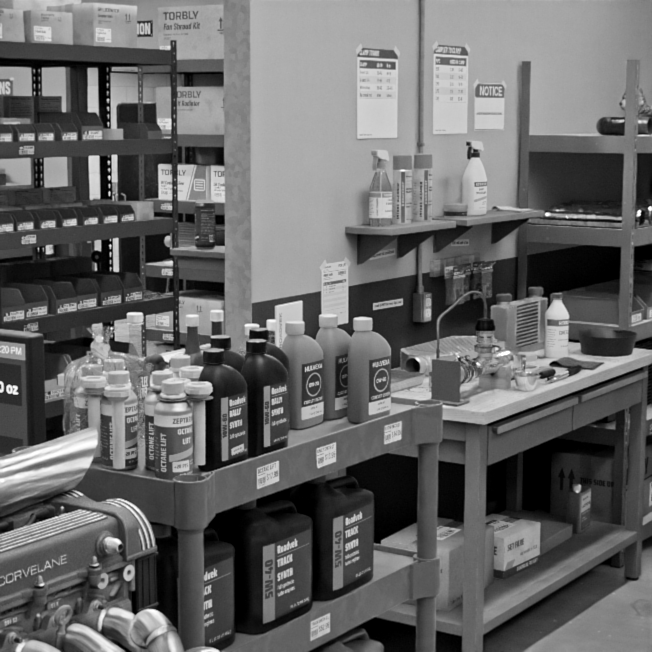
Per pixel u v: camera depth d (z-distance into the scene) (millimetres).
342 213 4969
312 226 4828
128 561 2391
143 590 2425
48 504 2452
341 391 3246
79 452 2491
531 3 5997
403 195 5072
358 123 4999
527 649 5058
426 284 5476
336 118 4893
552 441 6510
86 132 6721
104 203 7233
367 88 5030
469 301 5765
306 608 3054
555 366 5327
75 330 9794
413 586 3354
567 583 5769
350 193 5000
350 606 3151
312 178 4806
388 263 5241
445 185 5533
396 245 5276
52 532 2283
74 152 6610
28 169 9873
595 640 5145
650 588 5709
